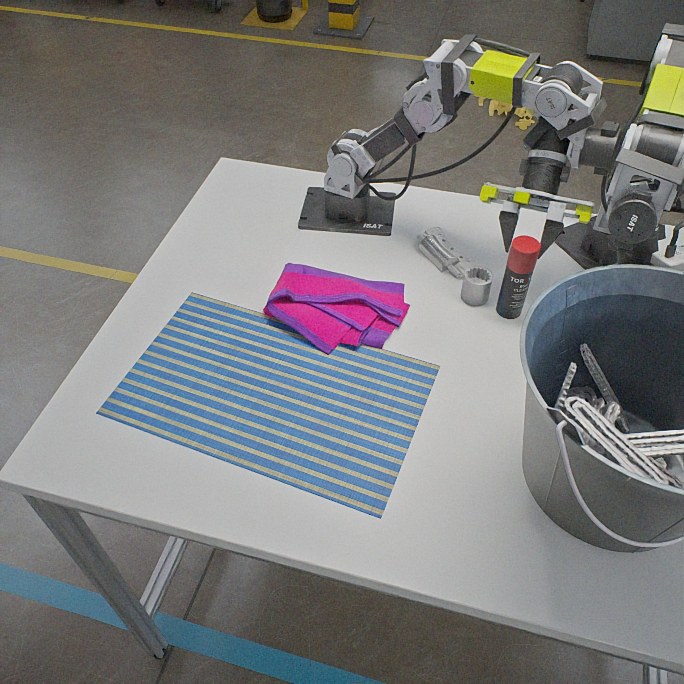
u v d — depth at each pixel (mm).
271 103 3275
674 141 824
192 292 1120
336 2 3715
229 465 894
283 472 884
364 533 826
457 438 919
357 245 1201
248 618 1597
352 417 943
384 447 909
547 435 713
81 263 2479
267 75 3474
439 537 821
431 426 933
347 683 1497
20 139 3073
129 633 1576
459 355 1021
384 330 1047
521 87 897
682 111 846
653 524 704
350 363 1011
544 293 776
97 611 1611
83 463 898
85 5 4124
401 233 1223
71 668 1525
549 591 774
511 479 875
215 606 1617
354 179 1153
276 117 3183
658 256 853
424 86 963
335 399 965
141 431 932
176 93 3353
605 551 807
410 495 860
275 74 3480
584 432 852
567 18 3917
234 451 907
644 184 846
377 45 3700
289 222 1249
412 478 877
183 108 3251
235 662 1530
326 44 3716
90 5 4124
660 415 905
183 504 855
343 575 799
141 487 872
